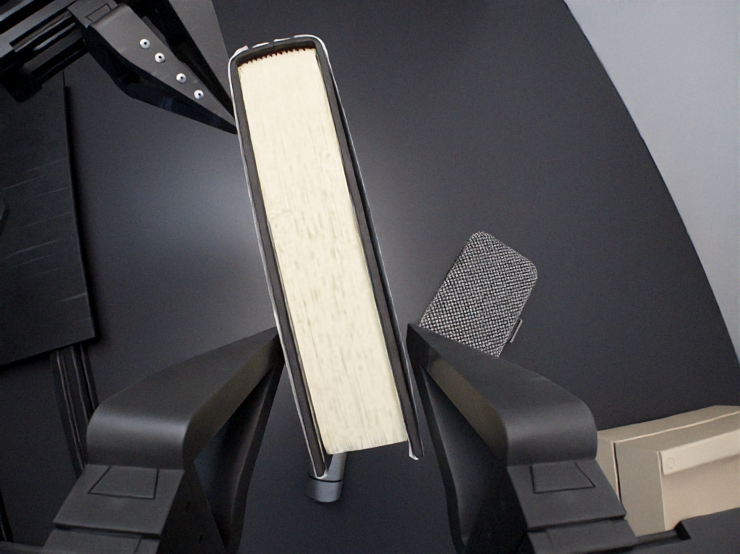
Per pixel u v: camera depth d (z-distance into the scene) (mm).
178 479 64
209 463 98
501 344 451
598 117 594
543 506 62
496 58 591
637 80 571
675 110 527
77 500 58
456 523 96
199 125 497
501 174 541
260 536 399
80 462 363
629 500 376
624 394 492
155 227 459
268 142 132
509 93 578
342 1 577
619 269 534
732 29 409
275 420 429
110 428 65
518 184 542
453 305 455
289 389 439
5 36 143
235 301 453
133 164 473
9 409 388
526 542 59
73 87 486
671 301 535
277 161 132
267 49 133
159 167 477
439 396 119
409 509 426
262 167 132
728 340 536
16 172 414
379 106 540
